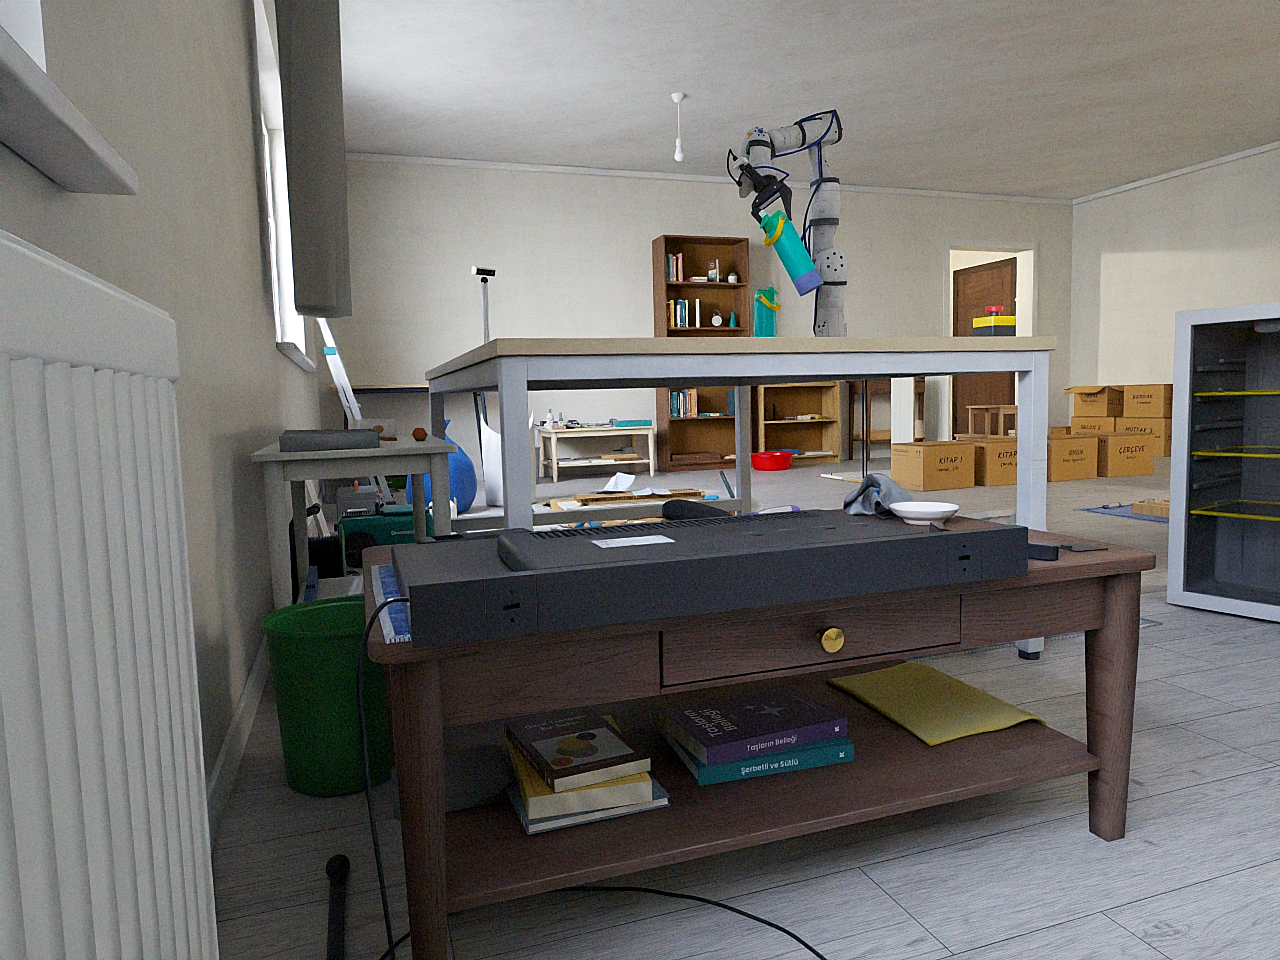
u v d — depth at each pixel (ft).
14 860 0.889
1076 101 18.653
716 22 14.212
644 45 15.061
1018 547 3.296
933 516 4.630
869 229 26.098
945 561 3.186
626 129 19.741
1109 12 14.242
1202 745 4.902
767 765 3.812
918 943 3.216
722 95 17.677
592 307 23.380
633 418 24.025
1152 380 26.155
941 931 3.284
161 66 4.083
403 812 2.788
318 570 8.477
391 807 4.418
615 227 23.422
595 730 3.884
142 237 3.495
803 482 19.968
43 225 2.344
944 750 4.024
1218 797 4.283
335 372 16.559
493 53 15.228
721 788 3.697
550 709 2.975
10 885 0.876
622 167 22.981
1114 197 27.082
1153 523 12.737
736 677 3.211
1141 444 19.433
